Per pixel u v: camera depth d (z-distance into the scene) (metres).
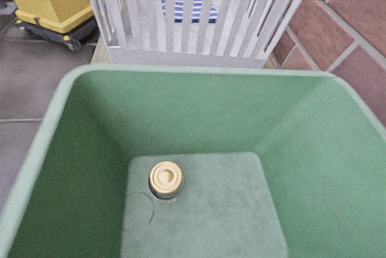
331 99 0.271
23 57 0.972
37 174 0.141
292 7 0.258
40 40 1.067
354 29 0.271
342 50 0.287
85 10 1.037
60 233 0.165
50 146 0.158
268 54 0.320
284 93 0.285
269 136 0.401
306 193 0.315
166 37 0.283
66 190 0.177
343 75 0.288
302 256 0.318
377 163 0.213
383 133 0.210
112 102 0.261
